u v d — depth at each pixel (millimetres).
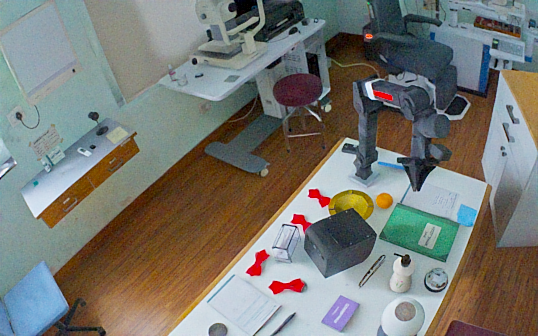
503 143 1779
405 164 909
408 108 876
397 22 2709
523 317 1349
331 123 2952
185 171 2844
